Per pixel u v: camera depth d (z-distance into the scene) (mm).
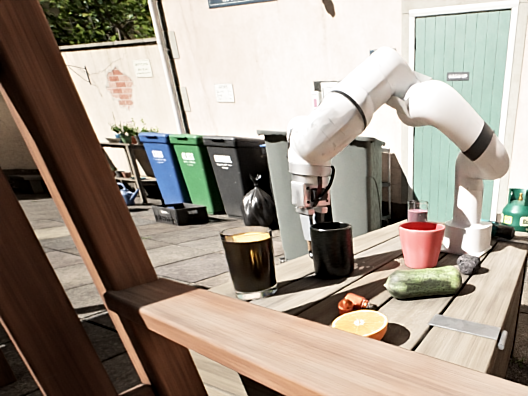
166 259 2156
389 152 3177
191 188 3605
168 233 2787
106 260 304
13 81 263
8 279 262
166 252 2296
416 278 536
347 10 2938
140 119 4295
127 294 304
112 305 303
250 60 3444
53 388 280
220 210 3691
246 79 3537
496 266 753
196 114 3939
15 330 263
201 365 465
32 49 270
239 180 3318
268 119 3608
